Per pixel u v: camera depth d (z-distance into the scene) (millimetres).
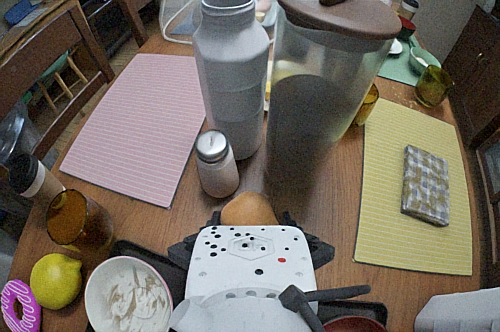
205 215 325
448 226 311
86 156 363
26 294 203
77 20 433
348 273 285
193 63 493
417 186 332
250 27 202
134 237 301
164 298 238
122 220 312
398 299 260
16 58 319
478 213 1020
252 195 279
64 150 371
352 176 363
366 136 402
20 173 228
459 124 1392
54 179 290
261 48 215
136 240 299
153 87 452
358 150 389
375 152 385
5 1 705
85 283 256
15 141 556
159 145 379
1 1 672
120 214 317
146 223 313
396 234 309
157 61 499
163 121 406
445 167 353
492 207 946
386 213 327
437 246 295
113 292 233
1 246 623
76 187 334
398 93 476
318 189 350
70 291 212
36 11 835
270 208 282
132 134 390
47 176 269
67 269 222
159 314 231
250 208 264
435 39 1544
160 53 521
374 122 421
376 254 294
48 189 270
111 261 225
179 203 332
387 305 257
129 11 496
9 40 672
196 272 150
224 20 186
